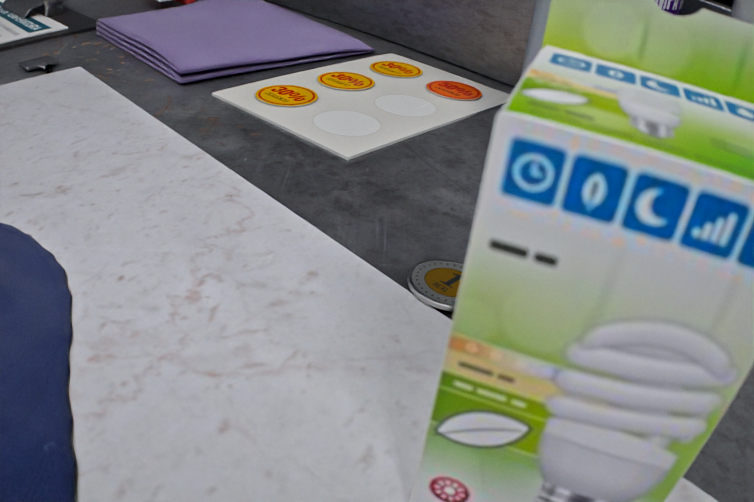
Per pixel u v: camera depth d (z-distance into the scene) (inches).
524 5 14.18
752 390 6.74
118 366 6.05
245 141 10.93
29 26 16.55
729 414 6.38
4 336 6.03
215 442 5.44
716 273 3.02
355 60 15.62
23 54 14.66
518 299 3.56
